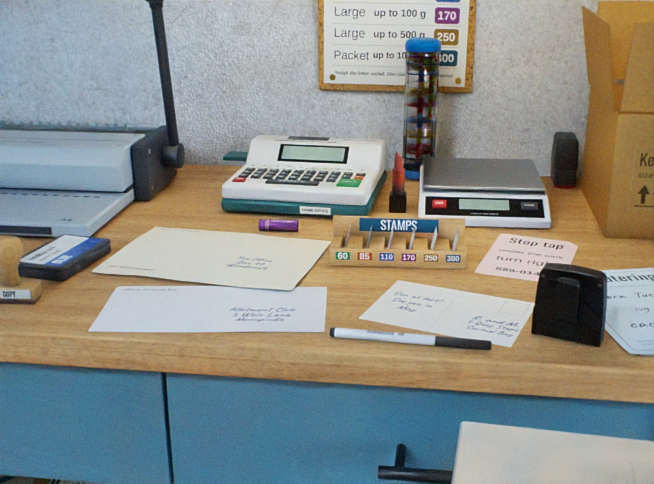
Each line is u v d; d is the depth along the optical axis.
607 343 0.793
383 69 1.308
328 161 1.225
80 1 1.345
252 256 0.993
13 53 1.387
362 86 1.321
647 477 0.541
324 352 0.782
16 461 0.888
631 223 1.048
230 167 1.373
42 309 0.869
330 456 0.835
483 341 0.778
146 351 0.806
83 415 0.858
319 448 0.833
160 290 0.910
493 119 1.319
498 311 0.858
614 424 0.783
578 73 1.280
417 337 0.788
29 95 1.408
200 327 0.826
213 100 1.369
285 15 1.309
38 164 1.156
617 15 1.172
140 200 1.211
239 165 1.399
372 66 1.309
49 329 0.826
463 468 0.550
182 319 0.842
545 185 1.271
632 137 1.013
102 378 0.840
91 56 1.372
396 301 0.882
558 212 1.153
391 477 0.777
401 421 0.811
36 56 1.384
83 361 0.819
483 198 1.119
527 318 0.843
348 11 1.286
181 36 1.342
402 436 0.817
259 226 1.081
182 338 0.807
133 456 0.866
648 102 0.991
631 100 0.992
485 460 0.558
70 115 1.410
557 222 1.114
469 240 1.052
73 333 0.817
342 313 0.857
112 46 1.362
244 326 0.827
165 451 0.859
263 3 1.308
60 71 1.387
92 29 1.357
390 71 1.308
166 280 0.938
